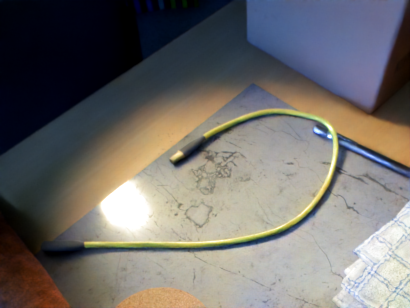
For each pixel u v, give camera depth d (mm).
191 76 482
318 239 389
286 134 444
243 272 372
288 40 465
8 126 547
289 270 374
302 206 404
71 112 453
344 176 422
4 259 338
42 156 426
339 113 462
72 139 437
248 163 426
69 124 445
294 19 440
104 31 597
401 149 442
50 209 398
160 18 1732
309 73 478
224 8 537
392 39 382
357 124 456
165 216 396
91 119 449
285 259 379
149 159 428
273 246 384
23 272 334
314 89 478
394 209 406
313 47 449
